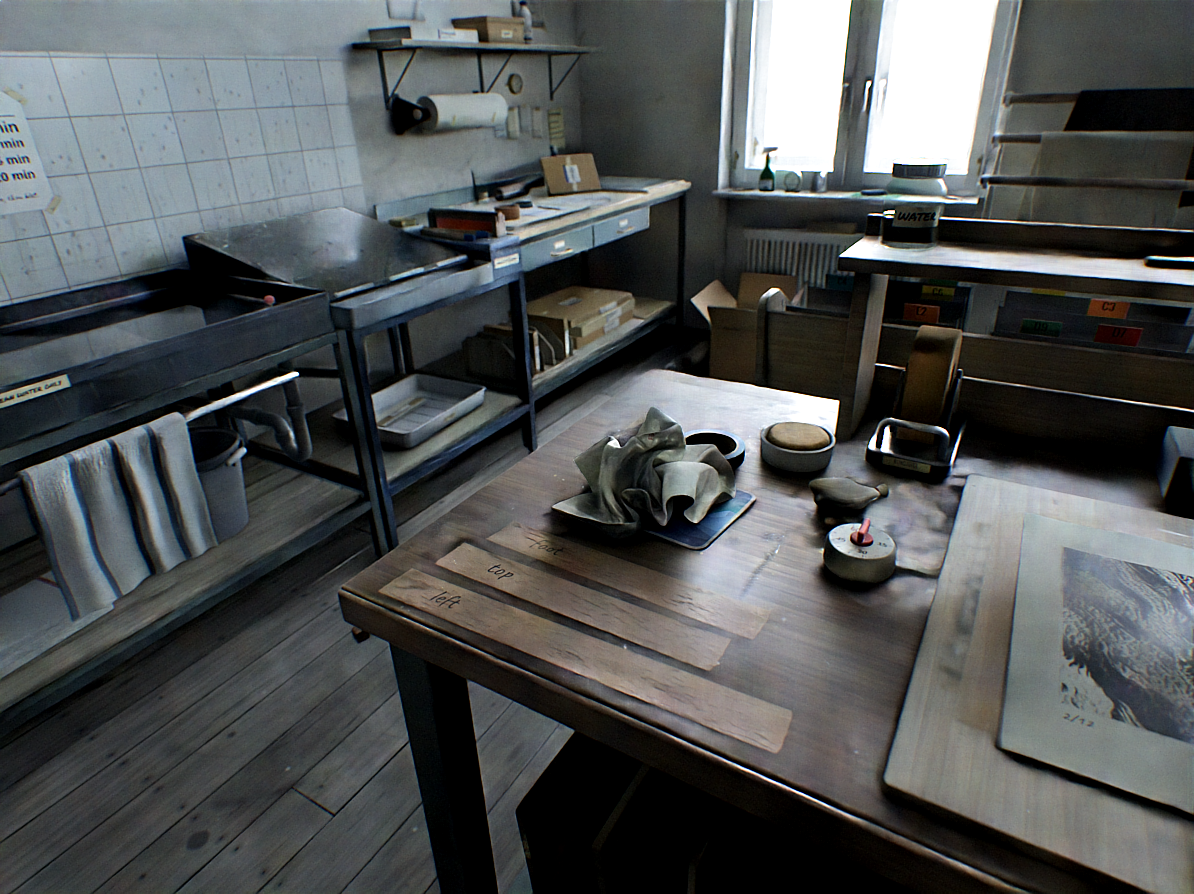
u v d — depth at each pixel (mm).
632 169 4102
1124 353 1193
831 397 1518
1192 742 549
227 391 2527
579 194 3554
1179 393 1180
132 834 1504
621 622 713
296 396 2064
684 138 3876
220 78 2356
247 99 2447
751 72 3699
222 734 1734
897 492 919
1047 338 1246
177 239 2343
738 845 911
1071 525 816
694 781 589
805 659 660
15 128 1923
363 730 1731
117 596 1572
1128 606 690
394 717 1764
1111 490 907
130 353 1554
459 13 3200
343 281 2173
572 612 728
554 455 1042
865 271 933
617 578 777
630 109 3969
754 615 715
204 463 1893
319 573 2308
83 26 2017
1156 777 522
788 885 792
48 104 1975
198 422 2542
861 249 973
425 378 2965
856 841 521
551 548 830
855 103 3515
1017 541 795
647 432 932
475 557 820
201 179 2370
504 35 3138
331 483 2346
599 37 3900
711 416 1146
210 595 1836
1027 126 3085
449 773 896
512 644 689
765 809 558
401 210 3085
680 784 984
